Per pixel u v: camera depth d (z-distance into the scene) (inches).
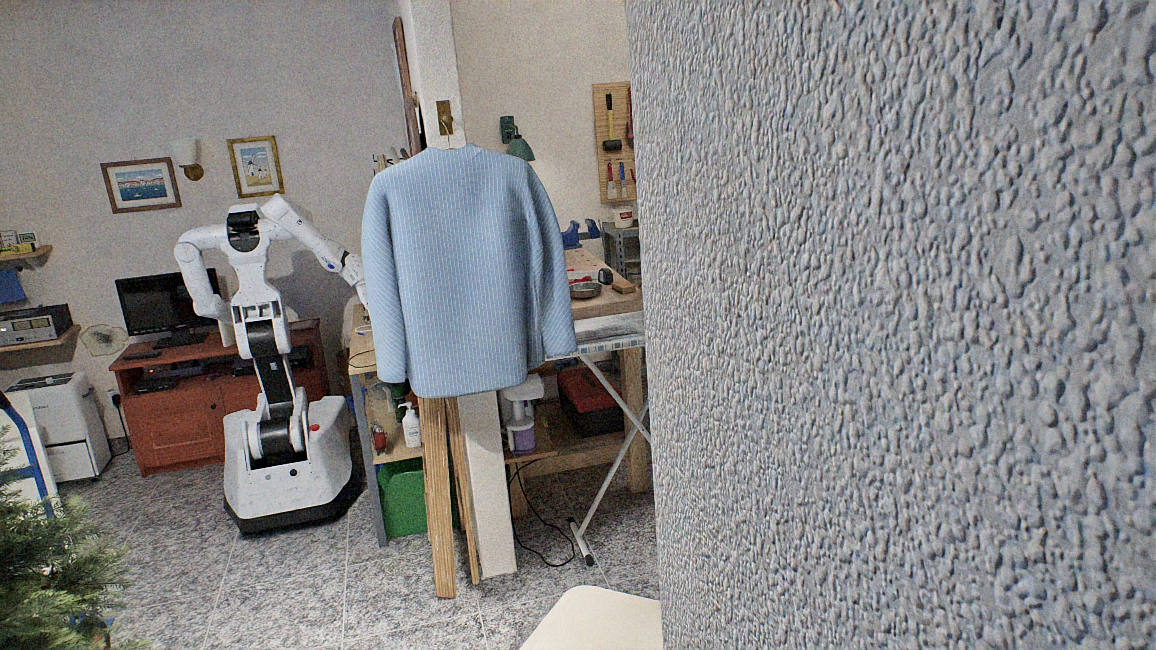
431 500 110.25
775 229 12.30
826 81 10.34
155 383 157.47
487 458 109.79
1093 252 6.76
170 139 160.60
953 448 8.92
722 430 15.68
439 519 111.30
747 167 12.93
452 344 99.03
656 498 20.98
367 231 94.51
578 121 179.31
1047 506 7.68
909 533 9.99
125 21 153.40
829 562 12.15
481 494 111.01
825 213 10.82
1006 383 7.98
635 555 122.03
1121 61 6.26
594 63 176.78
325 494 135.31
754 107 12.39
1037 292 7.42
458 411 107.83
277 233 134.78
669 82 15.75
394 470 140.64
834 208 10.59
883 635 10.94
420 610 113.25
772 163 12.09
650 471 146.91
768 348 13.14
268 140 164.39
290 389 145.13
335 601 116.74
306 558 128.10
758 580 15.00
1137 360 6.50
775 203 12.18
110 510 148.37
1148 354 6.40
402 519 131.43
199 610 117.16
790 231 11.85
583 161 181.98
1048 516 7.69
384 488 141.08
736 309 14.18
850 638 11.86
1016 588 8.26
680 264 16.64
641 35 16.94
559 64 175.03
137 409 155.72
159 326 161.75
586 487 143.07
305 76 163.49
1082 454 7.18
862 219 10.00
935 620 9.72
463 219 96.28
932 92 8.42
